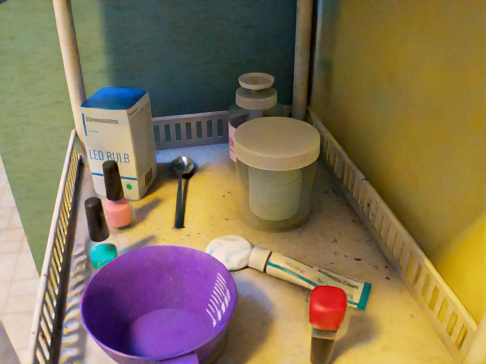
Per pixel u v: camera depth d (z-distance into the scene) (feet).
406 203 1.478
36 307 1.107
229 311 1.115
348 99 1.837
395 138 1.503
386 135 1.562
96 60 1.953
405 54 1.378
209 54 2.034
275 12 1.991
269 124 1.603
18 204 2.232
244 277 1.412
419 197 1.396
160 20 1.919
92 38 1.902
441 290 1.172
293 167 1.450
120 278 1.229
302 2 1.796
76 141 2.124
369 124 1.680
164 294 1.287
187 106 2.140
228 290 1.160
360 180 1.611
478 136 1.093
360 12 1.634
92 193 1.804
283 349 1.187
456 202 1.211
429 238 1.362
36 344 1.020
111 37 1.916
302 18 1.828
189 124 2.188
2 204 4.273
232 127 1.846
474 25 1.051
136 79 2.029
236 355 1.173
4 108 1.978
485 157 1.075
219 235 1.582
